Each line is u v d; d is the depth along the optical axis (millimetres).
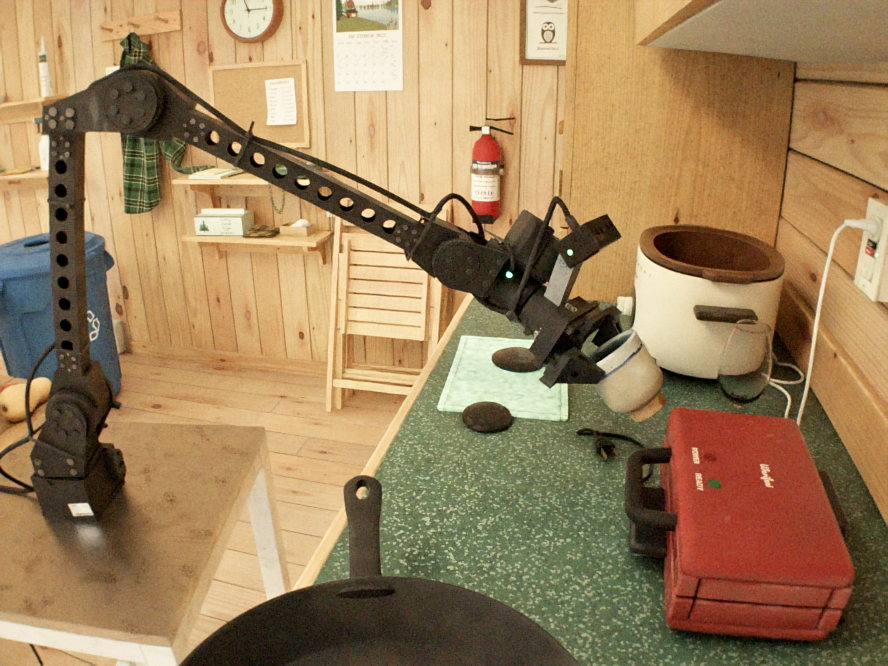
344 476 2235
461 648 439
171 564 706
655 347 941
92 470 766
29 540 720
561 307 717
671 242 1085
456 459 748
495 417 818
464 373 948
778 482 535
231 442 961
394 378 2664
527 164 2388
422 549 603
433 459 747
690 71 1112
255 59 2456
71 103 581
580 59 1152
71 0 2513
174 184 2519
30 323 2311
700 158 1170
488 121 2280
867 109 748
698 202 1203
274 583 1094
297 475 2235
